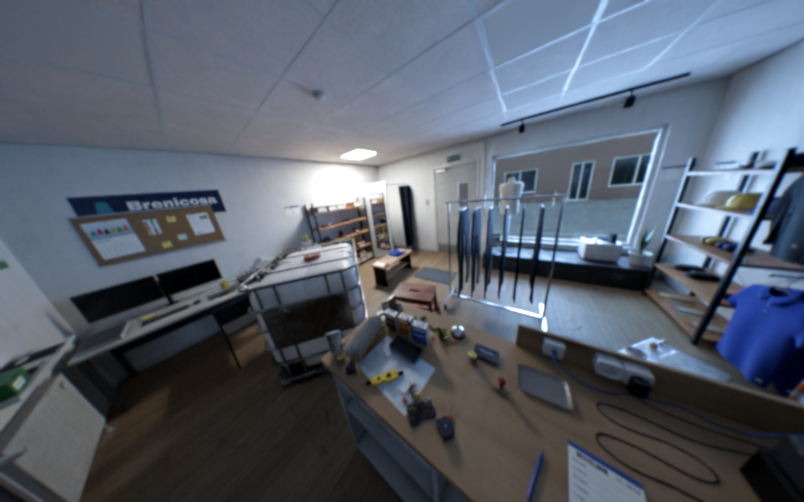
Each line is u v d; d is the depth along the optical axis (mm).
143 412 1612
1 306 1208
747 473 409
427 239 5034
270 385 1752
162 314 1946
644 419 552
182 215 2278
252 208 2900
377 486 1052
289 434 1350
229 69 1055
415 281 3451
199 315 2440
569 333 1913
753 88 1649
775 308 1109
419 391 701
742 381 1285
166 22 744
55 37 717
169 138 1813
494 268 3506
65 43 749
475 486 473
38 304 1494
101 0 626
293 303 1486
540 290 2703
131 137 1671
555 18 977
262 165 2958
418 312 1203
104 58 854
